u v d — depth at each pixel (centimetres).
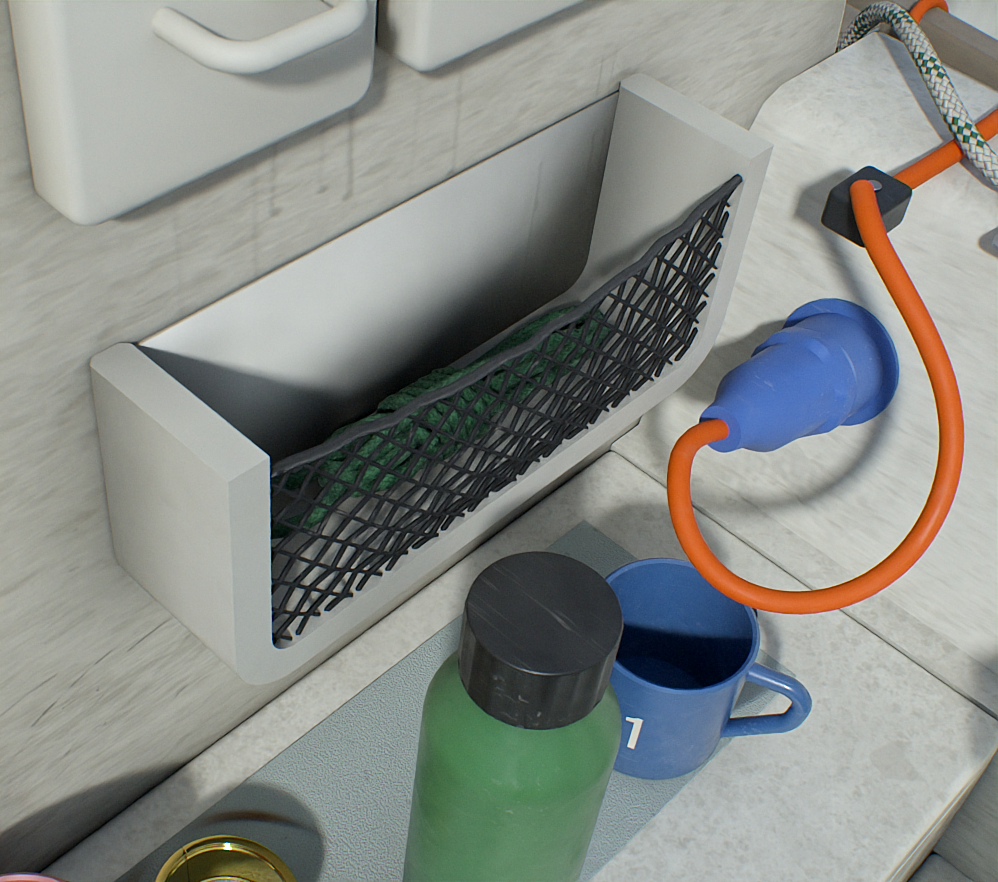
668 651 76.4
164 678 64.6
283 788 69.6
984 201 72.4
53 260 45.4
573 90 62.7
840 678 77.9
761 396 71.4
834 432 80.9
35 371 47.5
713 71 71.2
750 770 73.2
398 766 71.1
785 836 70.7
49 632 56.1
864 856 70.4
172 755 69.2
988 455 75.2
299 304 56.1
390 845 68.1
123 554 55.3
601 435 66.5
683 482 67.8
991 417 74.4
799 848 70.3
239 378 55.8
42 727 59.5
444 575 80.1
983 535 76.9
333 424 62.9
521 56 58.3
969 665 79.4
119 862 66.1
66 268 46.0
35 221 43.9
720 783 72.5
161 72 41.2
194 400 48.2
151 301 50.0
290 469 48.5
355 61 47.3
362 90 48.4
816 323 76.7
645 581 72.6
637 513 84.8
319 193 53.6
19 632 54.7
